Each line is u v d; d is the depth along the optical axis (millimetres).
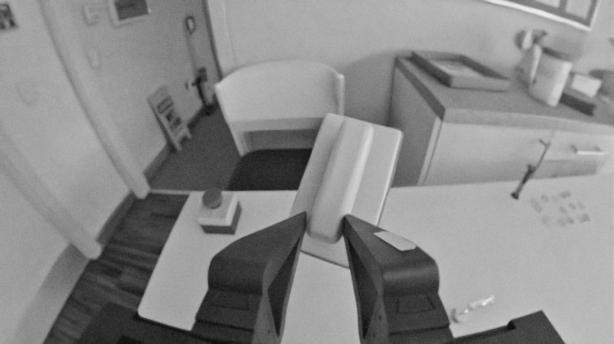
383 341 56
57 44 822
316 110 881
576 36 602
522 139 532
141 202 1581
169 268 379
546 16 588
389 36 808
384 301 62
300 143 1178
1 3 466
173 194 1633
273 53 897
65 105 960
